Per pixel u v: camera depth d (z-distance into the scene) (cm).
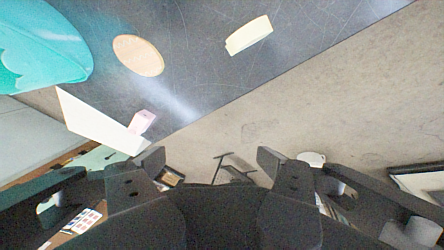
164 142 208.2
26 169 173.1
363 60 89.5
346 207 6.3
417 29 75.2
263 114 135.6
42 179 5.3
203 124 162.9
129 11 19.9
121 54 24.2
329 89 106.6
